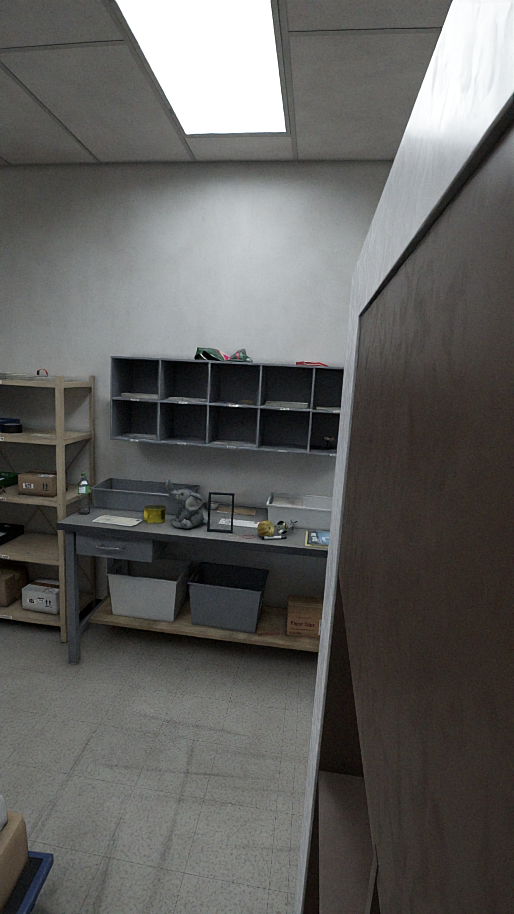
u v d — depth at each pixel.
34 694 2.445
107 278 2.928
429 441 0.220
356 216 2.662
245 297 2.827
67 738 2.164
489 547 0.140
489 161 0.163
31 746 2.102
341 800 0.679
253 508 3.010
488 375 0.151
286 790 1.952
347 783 0.709
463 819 0.140
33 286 3.005
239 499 3.047
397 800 0.222
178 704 2.440
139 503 2.787
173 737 2.212
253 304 2.828
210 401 2.693
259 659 2.876
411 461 0.255
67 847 1.654
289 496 2.917
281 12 1.546
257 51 1.750
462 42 0.192
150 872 1.587
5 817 1.333
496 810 0.119
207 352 2.646
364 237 2.675
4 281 3.027
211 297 2.856
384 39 1.648
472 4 0.180
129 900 1.493
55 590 3.015
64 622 2.903
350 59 1.768
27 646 2.865
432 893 0.160
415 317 0.272
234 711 2.411
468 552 0.157
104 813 1.798
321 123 2.243
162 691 2.534
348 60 1.775
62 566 2.838
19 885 1.350
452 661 0.164
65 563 2.852
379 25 1.582
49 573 3.345
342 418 0.779
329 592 0.763
